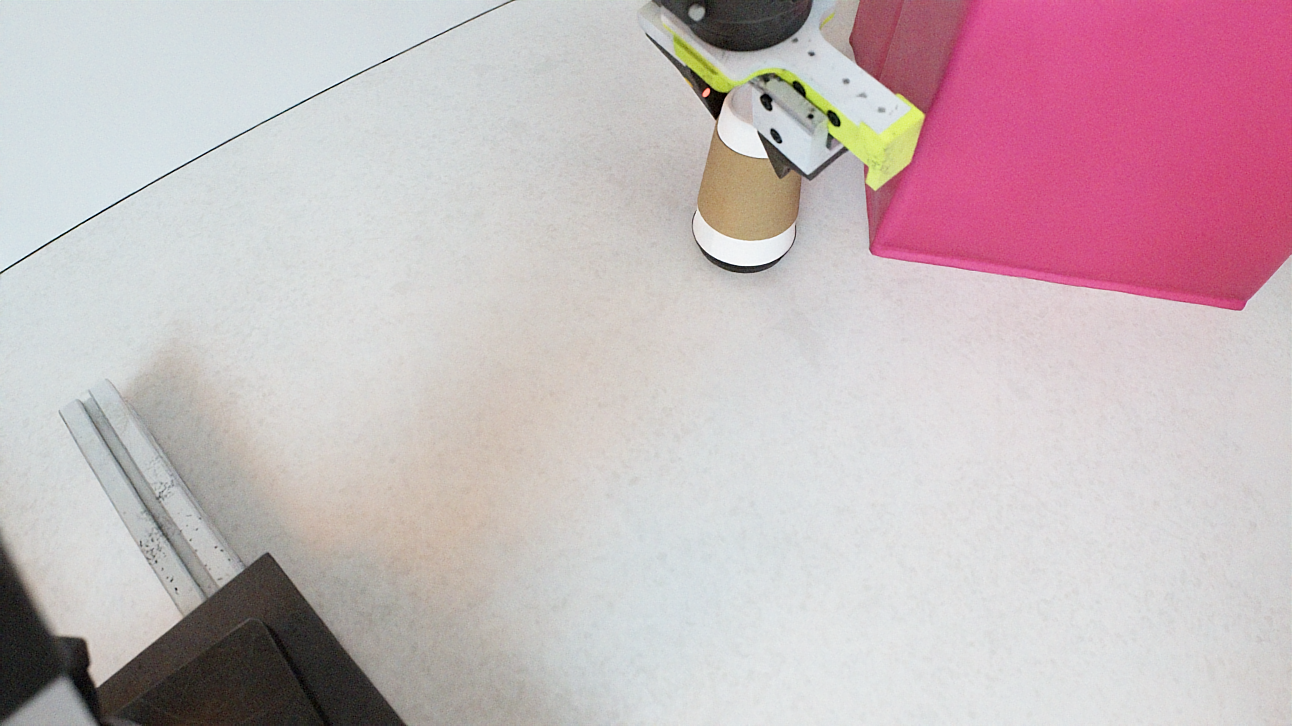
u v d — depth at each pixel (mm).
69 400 387
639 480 373
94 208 469
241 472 367
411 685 312
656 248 468
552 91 562
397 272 449
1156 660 325
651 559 349
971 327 440
